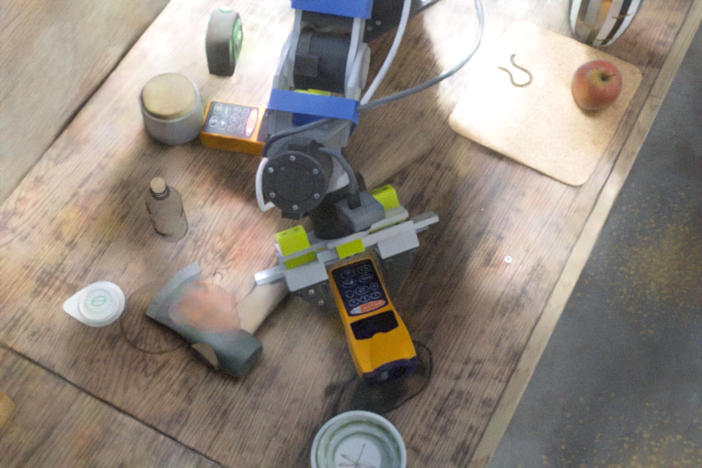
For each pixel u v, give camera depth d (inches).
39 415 40.50
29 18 41.68
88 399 40.83
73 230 44.72
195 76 48.97
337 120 36.32
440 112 47.89
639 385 78.43
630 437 76.37
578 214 45.09
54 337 42.18
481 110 47.74
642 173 88.12
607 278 83.01
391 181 45.97
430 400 40.78
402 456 38.72
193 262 43.92
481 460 39.54
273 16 50.85
